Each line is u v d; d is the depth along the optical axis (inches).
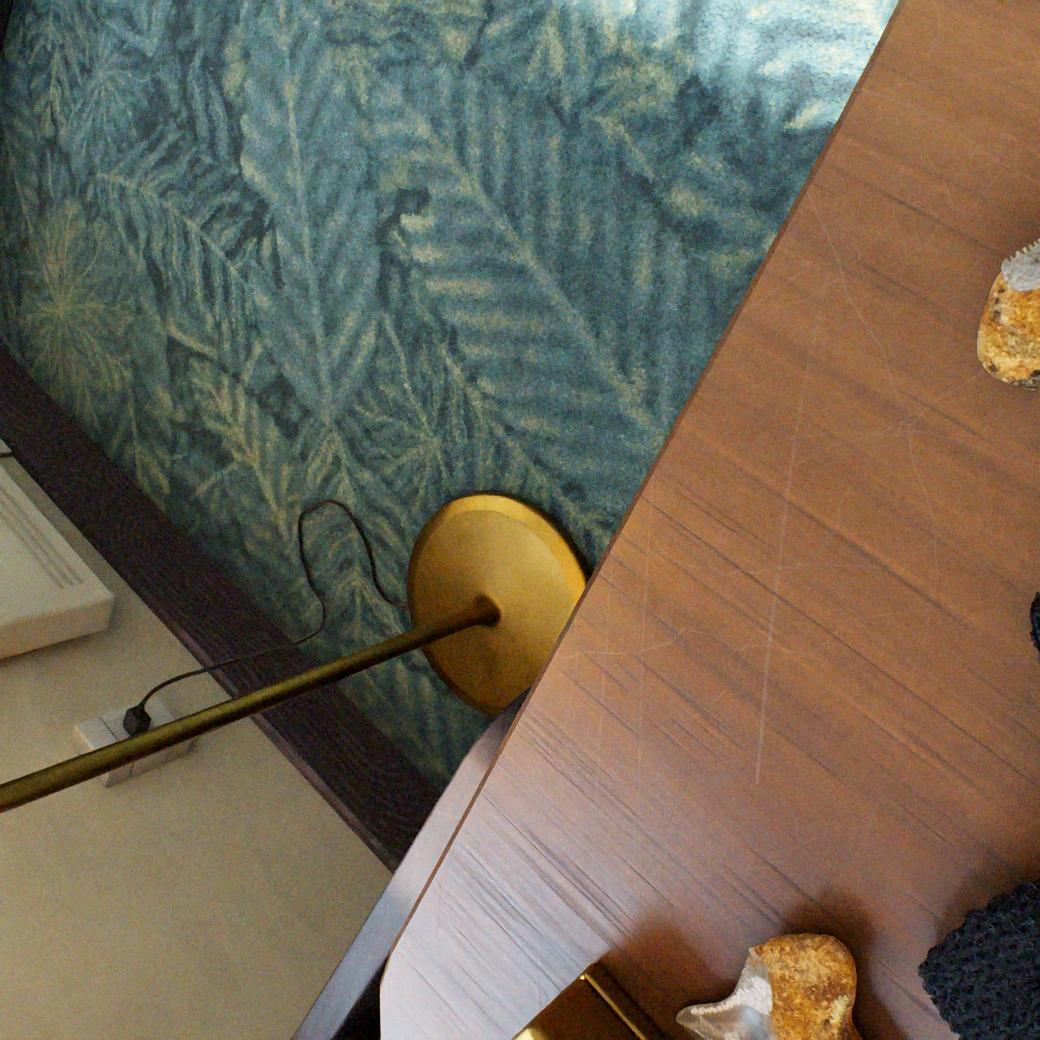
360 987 27.41
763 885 10.05
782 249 8.89
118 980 39.09
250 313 57.52
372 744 55.49
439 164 47.50
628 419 43.49
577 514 45.95
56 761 47.02
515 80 44.18
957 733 8.64
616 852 11.12
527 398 46.60
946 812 8.80
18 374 73.37
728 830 10.20
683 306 41.06
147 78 59.90
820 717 9.39
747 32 37.58
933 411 8.34
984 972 8.08
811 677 9.38
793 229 8.80
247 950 42.74
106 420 68.41
